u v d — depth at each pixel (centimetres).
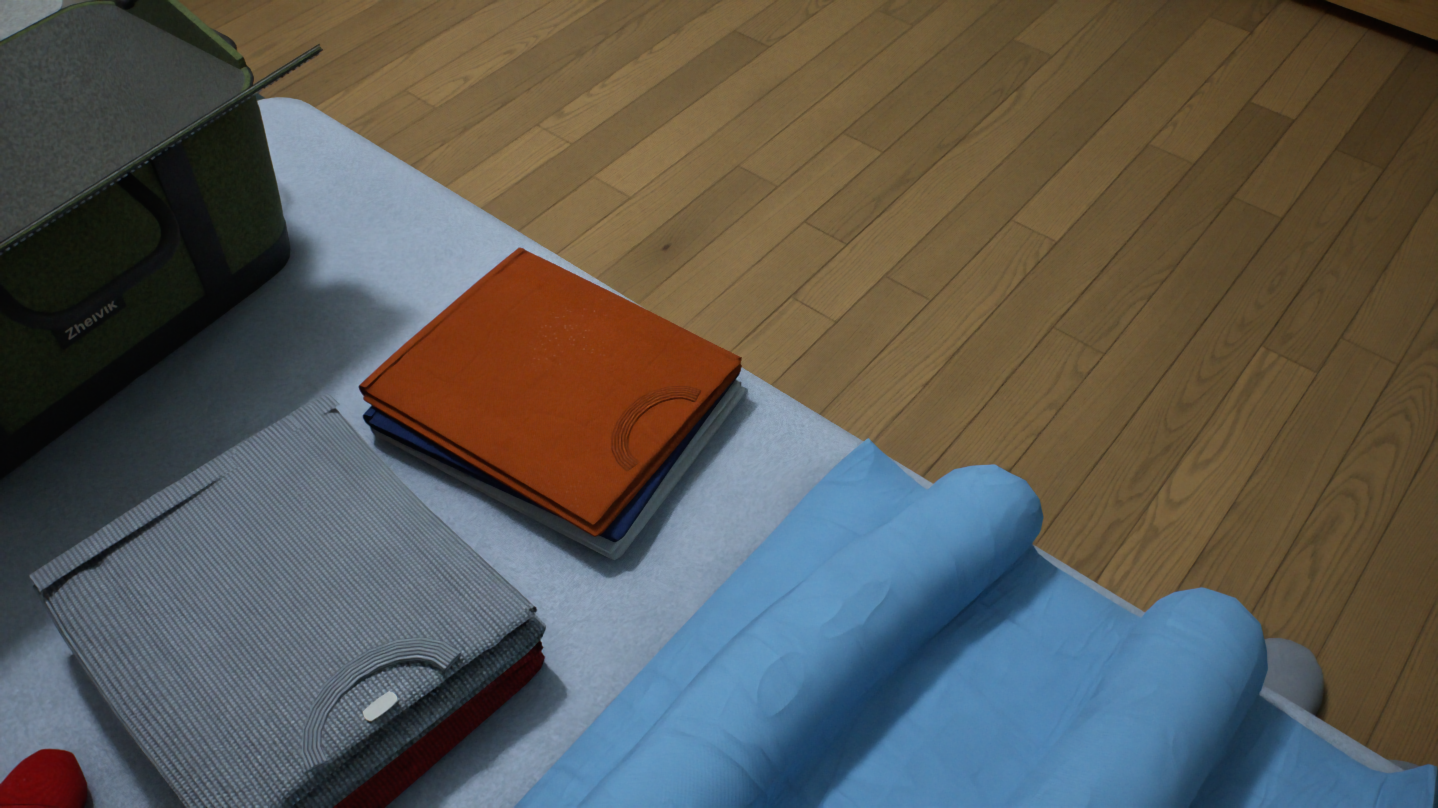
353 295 127.5
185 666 87.7
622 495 103.7
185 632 89.6
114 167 133.5
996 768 89.7
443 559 94.4
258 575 92.6
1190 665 84.9
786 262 206.1
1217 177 221.4
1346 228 212.4
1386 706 153.4
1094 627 97.2
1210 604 89.1
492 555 106.5
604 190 218.1
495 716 96.6
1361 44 249.4
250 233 122.5
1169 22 254.4
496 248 132.4
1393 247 209.3
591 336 115.4
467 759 94.2
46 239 102.4
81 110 127.7
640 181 219.8
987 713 92.4
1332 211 215.4
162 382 119.1
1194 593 90.7
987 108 234.6
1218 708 84.0
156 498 97.8
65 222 103.1
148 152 94.2
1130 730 82.2
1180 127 231.0
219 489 98.3
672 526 108.6
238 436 115.1
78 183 130.8
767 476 112.3
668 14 255.4
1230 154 225.7
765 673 84.5
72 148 128.6
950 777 89.2
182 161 109.9
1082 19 254.9
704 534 107.9
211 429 115.6
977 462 178.4
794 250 208.0
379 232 133.9
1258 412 184.9
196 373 119.8
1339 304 200.2
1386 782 88.6
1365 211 215.4
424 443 109.8
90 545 94.7
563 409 109.2
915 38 250.0
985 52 246.9
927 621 92.7
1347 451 180.3
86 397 115.0
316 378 119.5
